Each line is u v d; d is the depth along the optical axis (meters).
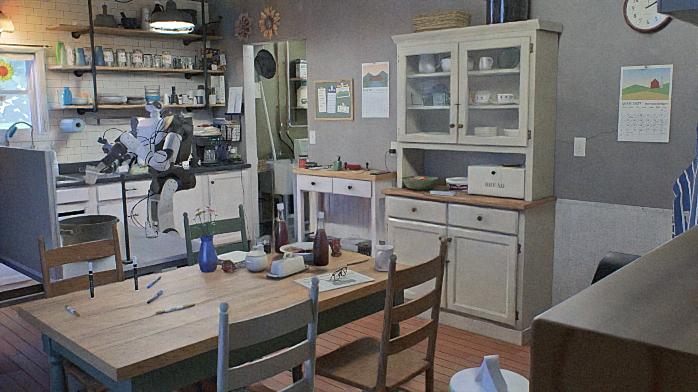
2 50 4.848
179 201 5.480
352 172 4.755
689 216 3.232
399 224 4.213
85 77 5.369
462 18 3.997
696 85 3.226
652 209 3.454
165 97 5.706
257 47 6.718
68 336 1.894
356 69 4.910
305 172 5.061
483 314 3.819
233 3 5.924
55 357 2.224
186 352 1.817
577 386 0.097
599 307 0.106
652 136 3.403
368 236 5.030
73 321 2.029
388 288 2.100
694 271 0.127
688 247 0.148
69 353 2.080
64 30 5.152
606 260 0.204
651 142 3.420
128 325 1.987
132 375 1.693
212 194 5.721
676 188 3.337
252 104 6.045
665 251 0.145
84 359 1.808
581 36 3.626
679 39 3.257
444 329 3.980
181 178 3.937
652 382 0.089
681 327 0.095
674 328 0.095
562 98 3.753
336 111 5.104
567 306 0.107
